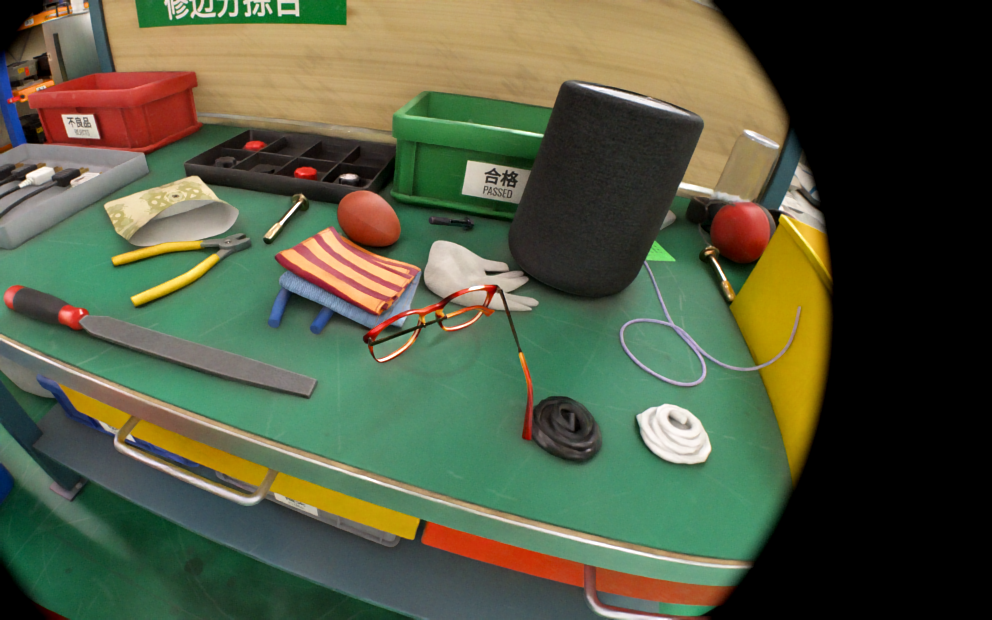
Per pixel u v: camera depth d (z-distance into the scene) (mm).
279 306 358
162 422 297
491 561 347
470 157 495
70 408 852
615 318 381
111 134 682
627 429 280
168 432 390
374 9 650
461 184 511
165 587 807
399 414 286
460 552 353
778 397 289
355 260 401
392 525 358
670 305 402
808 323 269
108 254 435
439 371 319
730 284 442
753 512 224
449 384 309
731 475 248
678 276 449
